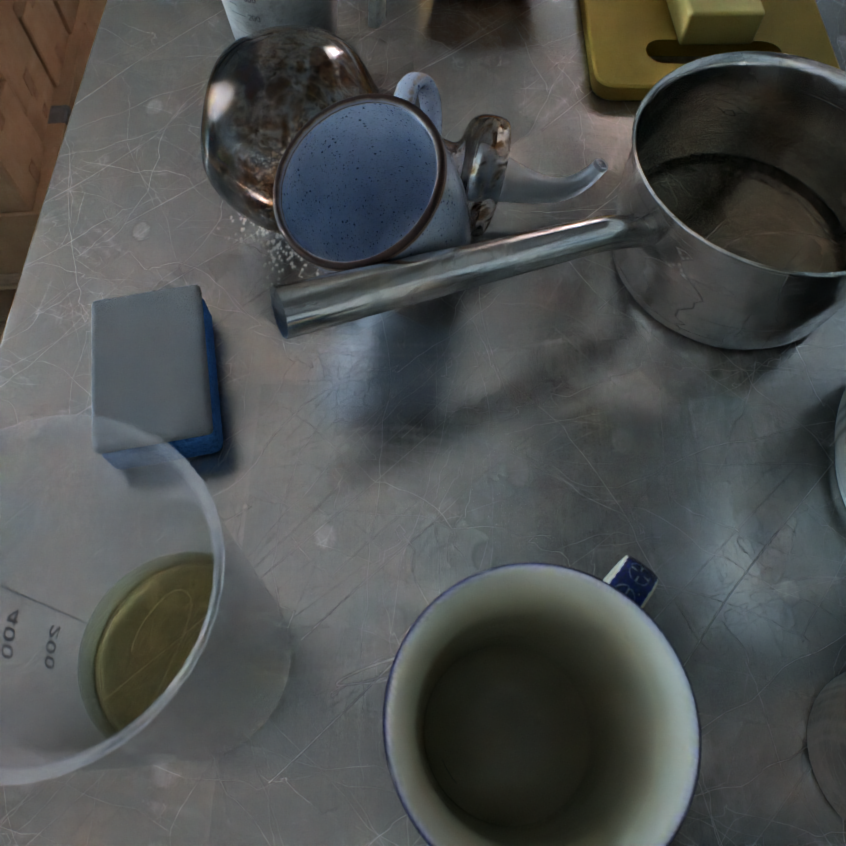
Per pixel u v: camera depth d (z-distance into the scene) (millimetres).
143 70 547
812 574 379
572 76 542
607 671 279
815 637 365
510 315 450
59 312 452
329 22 543
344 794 335
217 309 452
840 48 556
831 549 385
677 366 433
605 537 388
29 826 330
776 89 438
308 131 362
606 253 470
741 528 390
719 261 369
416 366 434
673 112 444
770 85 437
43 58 1364
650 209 388
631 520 392
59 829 329
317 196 392
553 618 276
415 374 432
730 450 410
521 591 258
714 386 428
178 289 418
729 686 355
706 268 378
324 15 532
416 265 332
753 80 435
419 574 380
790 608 371
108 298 456
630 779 252
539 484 401
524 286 459
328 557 384
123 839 327
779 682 356
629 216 381
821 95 429
